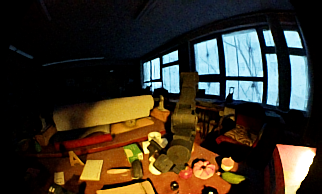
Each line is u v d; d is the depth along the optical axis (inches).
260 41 45.40
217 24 71.25
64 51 92.30
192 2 48.64
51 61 101.45
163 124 36.65
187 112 10.41
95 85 199.34
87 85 188.04
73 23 47.99
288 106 30.17
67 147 16.08
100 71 192.99
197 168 14.17
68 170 10.95
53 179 6.69
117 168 15.58
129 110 32.24
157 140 20.51
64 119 20.02
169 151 8.87
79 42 87.05
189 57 113.09
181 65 125.56
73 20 44.18
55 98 135.74
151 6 52.85
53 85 135.26
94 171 13.11
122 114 31.00
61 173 9.24
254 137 29.78
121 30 88.91
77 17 43.29
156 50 169.03
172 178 13.76
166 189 11.47
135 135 28.44
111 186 11.01
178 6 55.58
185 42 111.98
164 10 61.69
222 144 35.29
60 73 142.97
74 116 22.02
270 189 3.51
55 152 13.40
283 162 3.94
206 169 13.61
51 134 18.47
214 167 13.71
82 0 28.45
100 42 106.88
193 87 13.53
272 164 6.59
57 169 9.58
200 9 55.79
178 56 127.34
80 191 7.76
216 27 73.38
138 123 37.66
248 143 27.53
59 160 12.29
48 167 8.45
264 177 7.11
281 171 3.30
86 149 18.74
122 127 33.69
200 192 10.03
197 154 19.69
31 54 42.84
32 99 70.40
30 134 13.08
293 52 20.39
